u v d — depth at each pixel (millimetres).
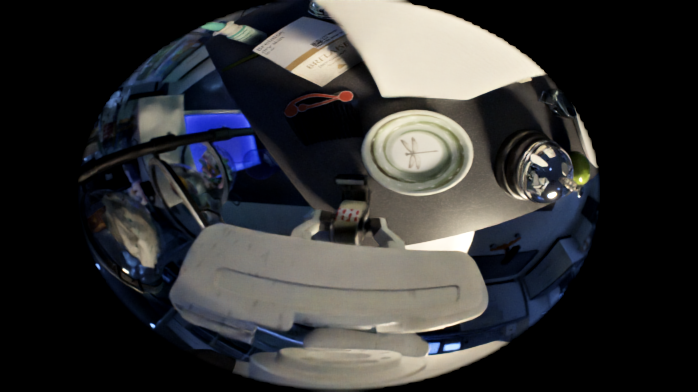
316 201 217
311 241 104
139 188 484
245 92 161
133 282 93
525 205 134
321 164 188
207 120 810
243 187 1665
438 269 94
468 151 117
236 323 51
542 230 910
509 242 1050
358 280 82
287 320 53
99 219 109
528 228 973
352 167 180
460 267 95
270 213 1743
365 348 161
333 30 60
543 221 876
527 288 946
